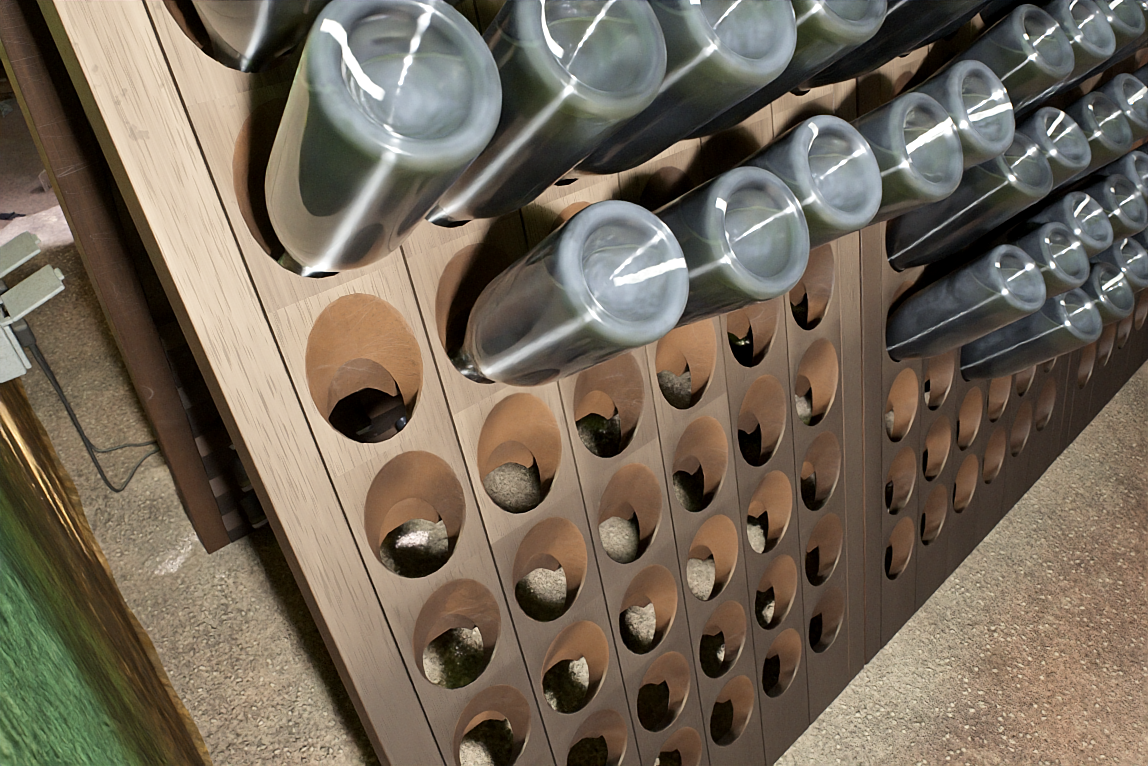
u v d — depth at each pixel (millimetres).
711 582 1376
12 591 437
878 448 1086
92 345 1878
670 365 832
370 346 581
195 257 466
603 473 742
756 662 1022
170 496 1516
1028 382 1409
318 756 1137
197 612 1320
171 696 1190
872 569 1174
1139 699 1210
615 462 749
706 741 995
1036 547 1440
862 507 1101
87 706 472
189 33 468
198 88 444
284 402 525
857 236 916
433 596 655
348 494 573
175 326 979
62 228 2313
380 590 613
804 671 1118
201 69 442
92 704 492
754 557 952
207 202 462
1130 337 1734
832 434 998
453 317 627
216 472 1238
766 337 874
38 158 2879
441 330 608
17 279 2099
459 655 1264
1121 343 1728
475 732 1168
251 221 495
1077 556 1424
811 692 1150
